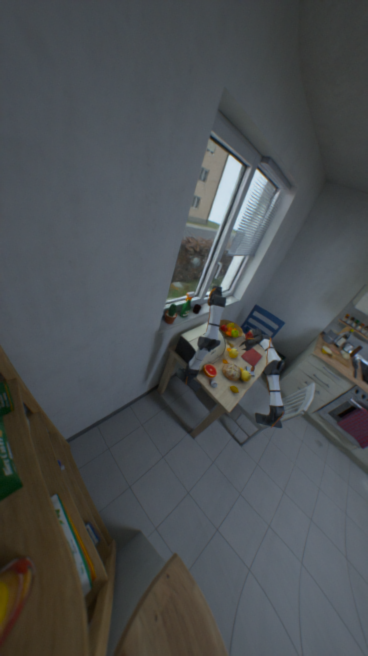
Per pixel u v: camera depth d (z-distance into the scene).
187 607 0.330
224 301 0.873
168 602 0.330
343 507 1.191
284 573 0.836
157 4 0.256
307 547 0.951
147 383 1.564
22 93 0.230
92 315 0.682
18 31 0.200
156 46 0.287
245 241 1.330
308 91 0.608
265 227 1.398
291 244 1.985
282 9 0.384
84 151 0.354
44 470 0.552
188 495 1.138
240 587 0.766
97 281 0.606
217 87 0.418
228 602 0.719
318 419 1.749
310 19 0.419
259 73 0.453
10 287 0.425
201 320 1.496
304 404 1.094
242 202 1.017
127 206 0.511
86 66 0.253
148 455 1.298
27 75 0.221
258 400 1.484
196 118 0.454
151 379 1.568
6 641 0.203
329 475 1.421
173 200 0.603
